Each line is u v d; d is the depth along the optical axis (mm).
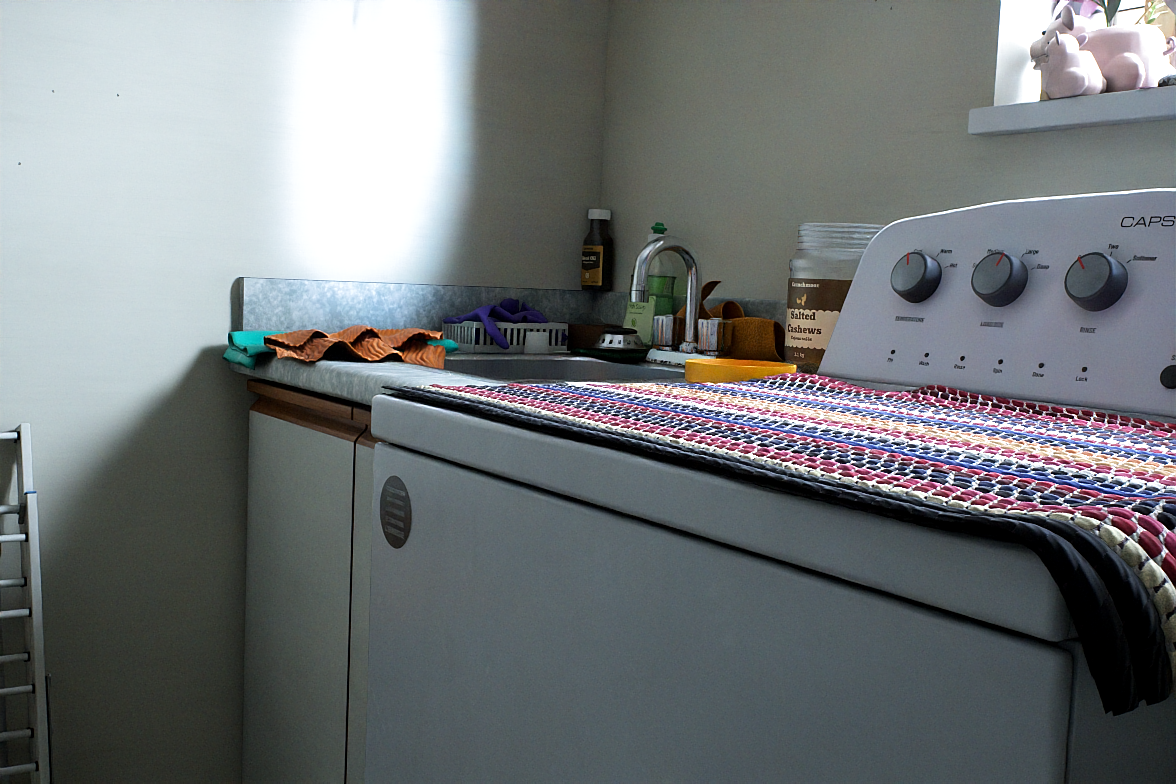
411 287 1968
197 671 1858
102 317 1737
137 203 1748
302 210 1879
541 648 862
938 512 567
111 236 1733
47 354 1702
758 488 672
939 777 576
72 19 1680
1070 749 534
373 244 1947
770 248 1815
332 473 1589
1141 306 1078
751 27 1844
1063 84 1369
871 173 1652
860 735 617
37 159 1673
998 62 1488
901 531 588
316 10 1863
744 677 687
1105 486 678
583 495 810
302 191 1877
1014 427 972
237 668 1891
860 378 1308
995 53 1488
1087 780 541
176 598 1830
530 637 874
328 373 1533
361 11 1901
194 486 1829
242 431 1861
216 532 1854
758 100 1833
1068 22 1437
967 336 1214
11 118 1651
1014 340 1170
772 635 668
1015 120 1430
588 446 808
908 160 1600
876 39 1642
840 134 1698
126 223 1742
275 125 1845
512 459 884
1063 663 525
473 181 2033
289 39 1844
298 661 1694
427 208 1992
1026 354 1154
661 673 750
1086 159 1390
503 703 906
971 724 561
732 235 1885
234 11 1797
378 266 1955
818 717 640
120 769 1810
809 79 1746
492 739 920
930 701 580
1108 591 508
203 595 1852
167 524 1813
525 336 1968
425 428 995
